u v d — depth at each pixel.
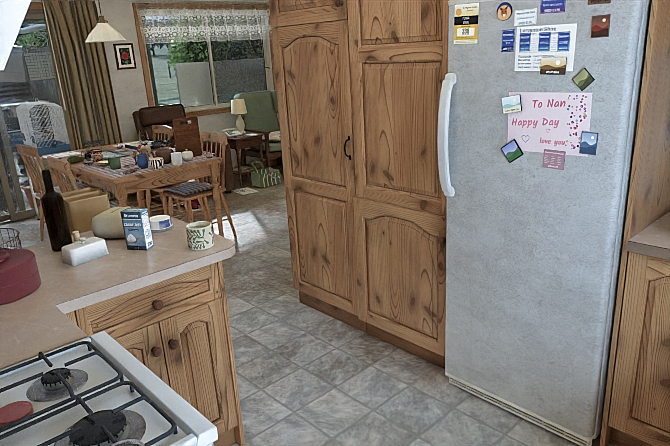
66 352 1.305
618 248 1.897
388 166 2.602
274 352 2.959
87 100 5.831
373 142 2.635
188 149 4.502
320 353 2.924
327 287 3.200
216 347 2.075
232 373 2.154
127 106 6.269
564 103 1.834
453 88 2.137
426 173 2.444
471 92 2.083
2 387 1.179
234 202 5.979
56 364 1.257
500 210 2.120
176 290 1.909
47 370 1.235
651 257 1.831
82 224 2.622
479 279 2.277
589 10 1.705
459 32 2.056
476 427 2.301
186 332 1.976
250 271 4.071
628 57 1.660
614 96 1.715
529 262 2.084
